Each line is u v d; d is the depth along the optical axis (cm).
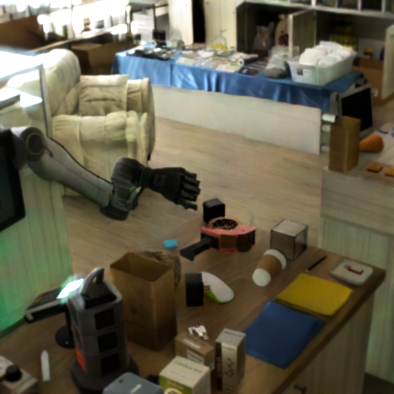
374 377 268.9
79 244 378.0
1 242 278.7
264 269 168.7
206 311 161.7
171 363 125.8
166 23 754.4
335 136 226.4
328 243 244.7
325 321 156.1
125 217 229.5
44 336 154.4
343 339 169.1
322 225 243.5
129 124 389.2
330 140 228.1
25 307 298.5
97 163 403.4
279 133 497.4
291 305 161.6
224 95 516.7
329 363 165.4
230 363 131.6
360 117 488.1
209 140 516.6
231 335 132.2
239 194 429.2
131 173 198.9
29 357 147.5
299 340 149.5
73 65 437.8
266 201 418.8
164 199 426.4
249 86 496.7
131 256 151.8
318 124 472.7
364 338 183.6
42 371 141.9
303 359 144.1
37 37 665.4
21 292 295.1
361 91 484.2
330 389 171.7
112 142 393.8
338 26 647.9
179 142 515.0
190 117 547.6
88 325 127.7
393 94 592.8
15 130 201.1
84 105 443.7
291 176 451.4
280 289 169.0
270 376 139.6
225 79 508.6
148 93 453.0
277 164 470.5
